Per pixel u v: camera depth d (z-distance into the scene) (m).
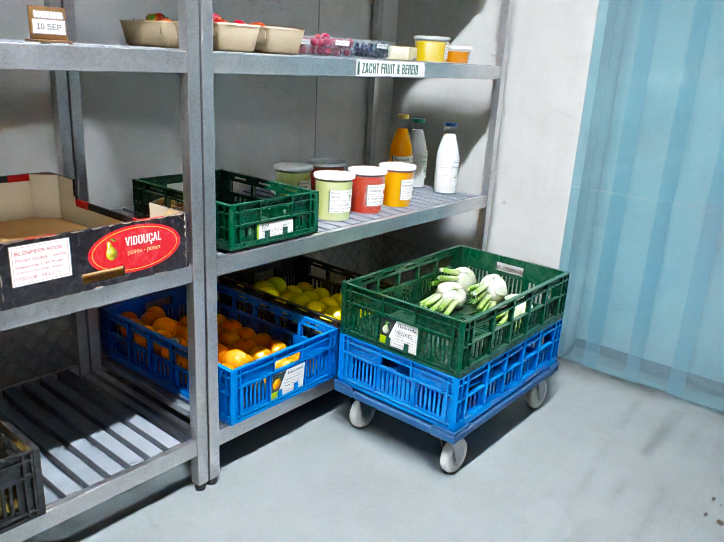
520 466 1.858
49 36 1.192
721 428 2.119
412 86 2.747
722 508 1.728
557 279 1.978
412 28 2.690
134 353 1.927
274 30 1.552
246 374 1.688
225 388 1.661
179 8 1.335
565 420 2.114
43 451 1.569
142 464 1.524
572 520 1.649
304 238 1.748
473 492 1.735
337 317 2.152
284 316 2.050
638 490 1.782
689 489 1.799
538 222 2.509
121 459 1.538
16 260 1.170
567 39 2.301
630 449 1.973
